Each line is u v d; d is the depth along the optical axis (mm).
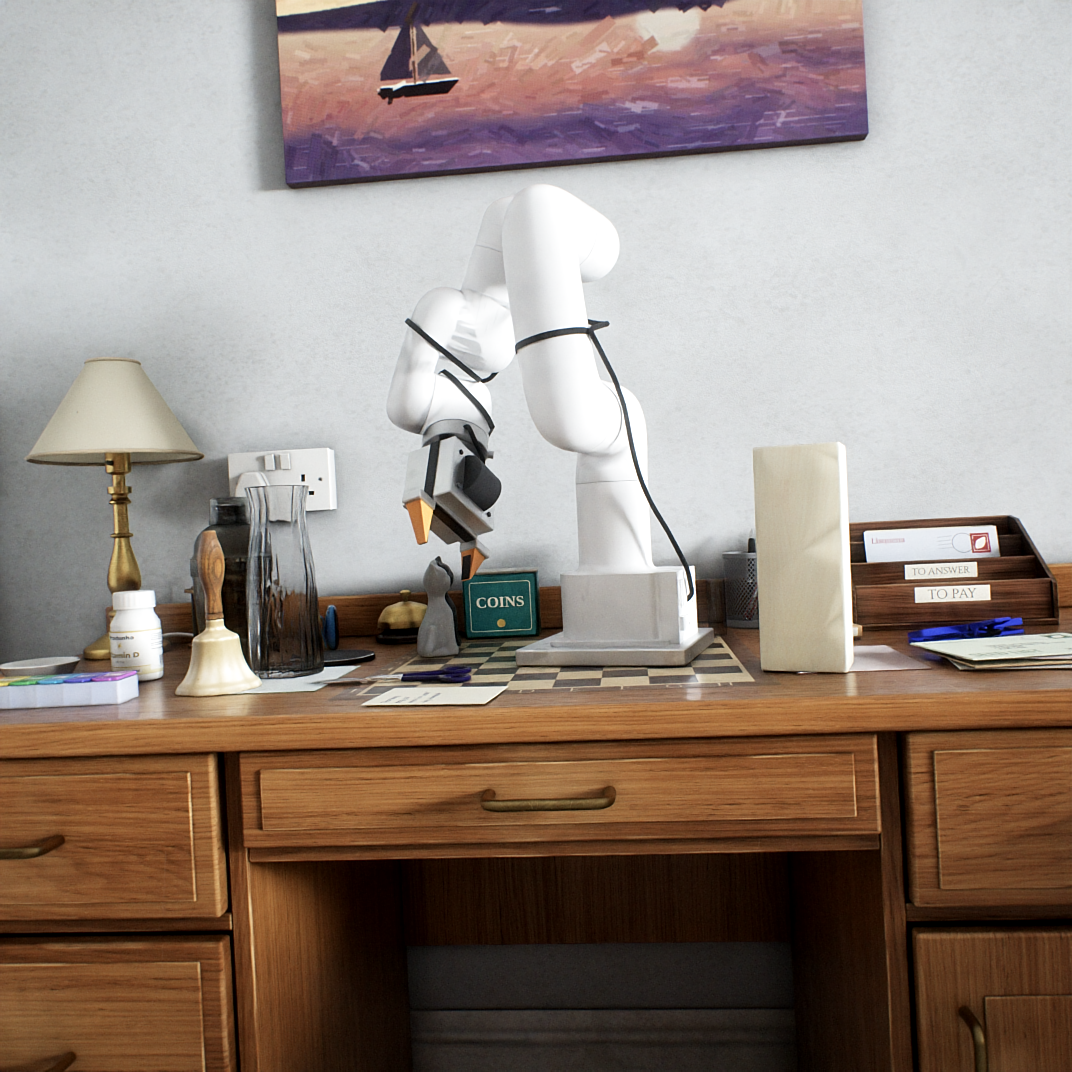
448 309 1082
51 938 853
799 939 1248
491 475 1068
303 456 1377
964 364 1325
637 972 1371
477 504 1065
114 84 1432
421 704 813
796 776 779
